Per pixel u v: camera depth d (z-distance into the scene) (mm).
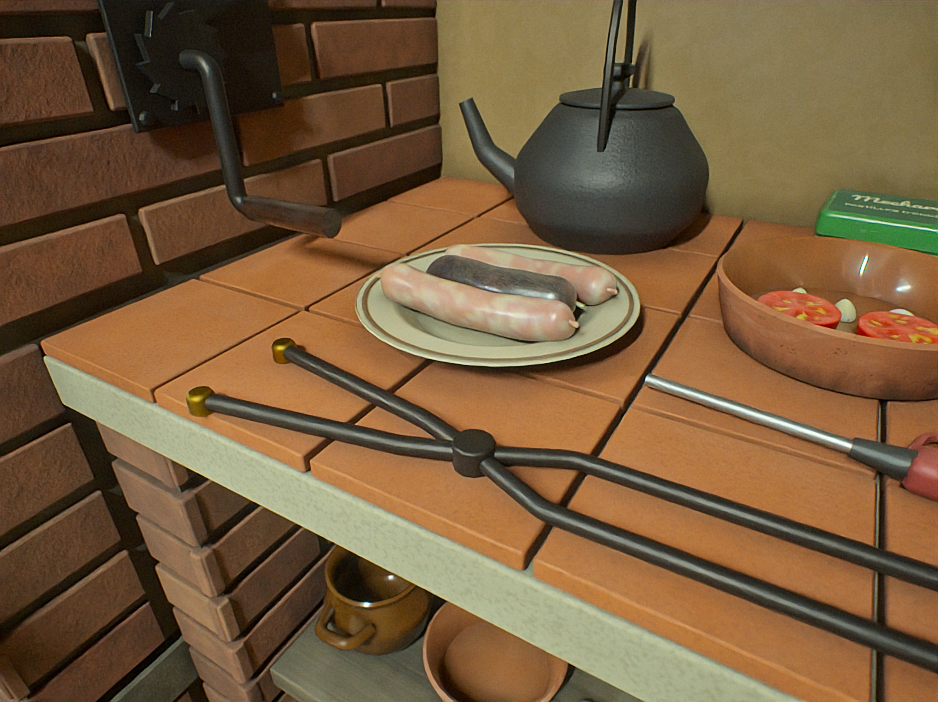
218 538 549
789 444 343
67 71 435
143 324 480
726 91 653
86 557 546
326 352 438
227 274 567
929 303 459
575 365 419
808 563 270
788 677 228
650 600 255
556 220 580
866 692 220
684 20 644
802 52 604
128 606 598
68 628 547
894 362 353
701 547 279
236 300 518
